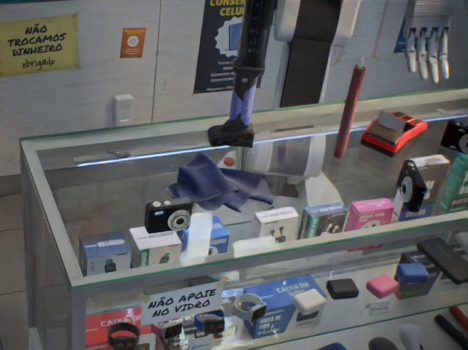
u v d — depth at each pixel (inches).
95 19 106.93
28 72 108.40
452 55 132.18
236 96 58.88
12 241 111.06
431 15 51.35
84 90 113.09
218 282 51.76
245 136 60.49
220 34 114.78
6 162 116.17
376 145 61.66
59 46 107.55
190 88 118.88
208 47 115.45
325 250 52.80
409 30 51.87
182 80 117.54
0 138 113.36
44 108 112.73
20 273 105.64
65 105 113.56
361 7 120.06
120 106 114.77
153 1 108.13
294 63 82.04
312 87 83.37
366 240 53.57
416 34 52.05
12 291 102.68
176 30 112.05
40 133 115.05
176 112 120.73
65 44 107.67
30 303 70.09
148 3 108.07
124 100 114.36
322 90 83.79
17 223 114.49
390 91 132.53
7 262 107.31
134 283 48.74
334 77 126.73
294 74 82.74
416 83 133.36
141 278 48.68
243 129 60.50
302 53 81.32
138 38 110.83
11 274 105.37
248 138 60.61
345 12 77.58
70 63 109.67
